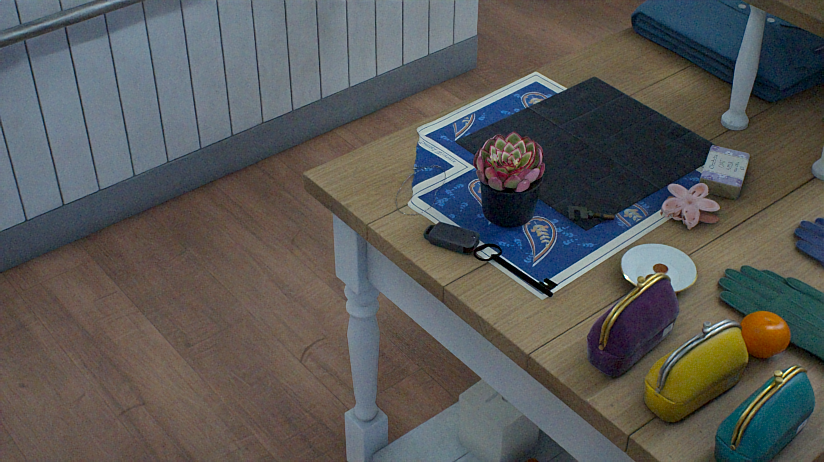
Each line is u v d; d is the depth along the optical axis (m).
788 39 1.861
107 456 2.240
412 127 1.759
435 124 1.766
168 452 2.249
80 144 2.633
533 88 1.850
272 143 3.023
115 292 2.616
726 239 1.550
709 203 1.570
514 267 1.489
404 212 1.593
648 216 1.588
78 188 2.692
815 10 1.541
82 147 2.641
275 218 2.834
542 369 1.364
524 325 1.416
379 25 3.062
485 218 1.583
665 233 1.560
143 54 2.621
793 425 1.231
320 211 2.857
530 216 1.569
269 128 2.989
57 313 2.560
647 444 1.267
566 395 1.345
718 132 1.754
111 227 2.802
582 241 1.545
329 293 2.618
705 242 1.545
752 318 1.352
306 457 2.241
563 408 1.453
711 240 1.549
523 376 1.499
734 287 1.461
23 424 2.303
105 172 2.719
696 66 1.908
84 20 2.377
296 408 2.342
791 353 1.380
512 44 3.518
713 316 1.430
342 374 2.418
